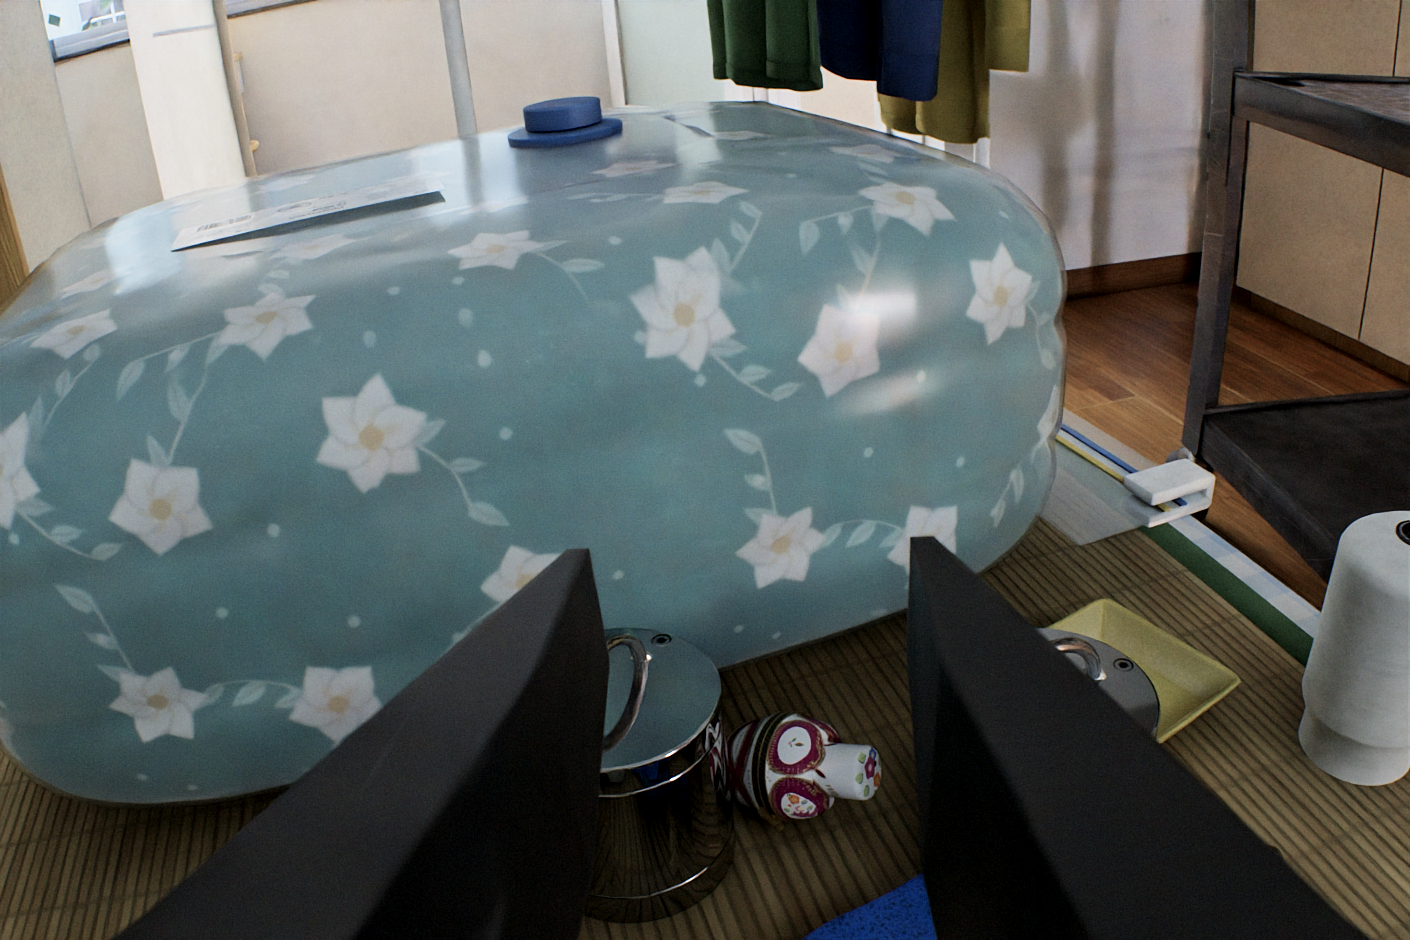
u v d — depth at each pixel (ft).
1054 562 1.812
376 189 1.575
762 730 1.306
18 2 3.708
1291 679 1.457
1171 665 1.476
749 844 1.312
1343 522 3.624
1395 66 5.371
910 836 1.295
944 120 3.798
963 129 3.781
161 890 1.284
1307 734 1.312
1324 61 5.919
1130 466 1.800
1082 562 1.802
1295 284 6.762
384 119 12.916
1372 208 5.876
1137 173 7.532
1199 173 7.677
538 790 0.181
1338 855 1.151
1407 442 4.126
